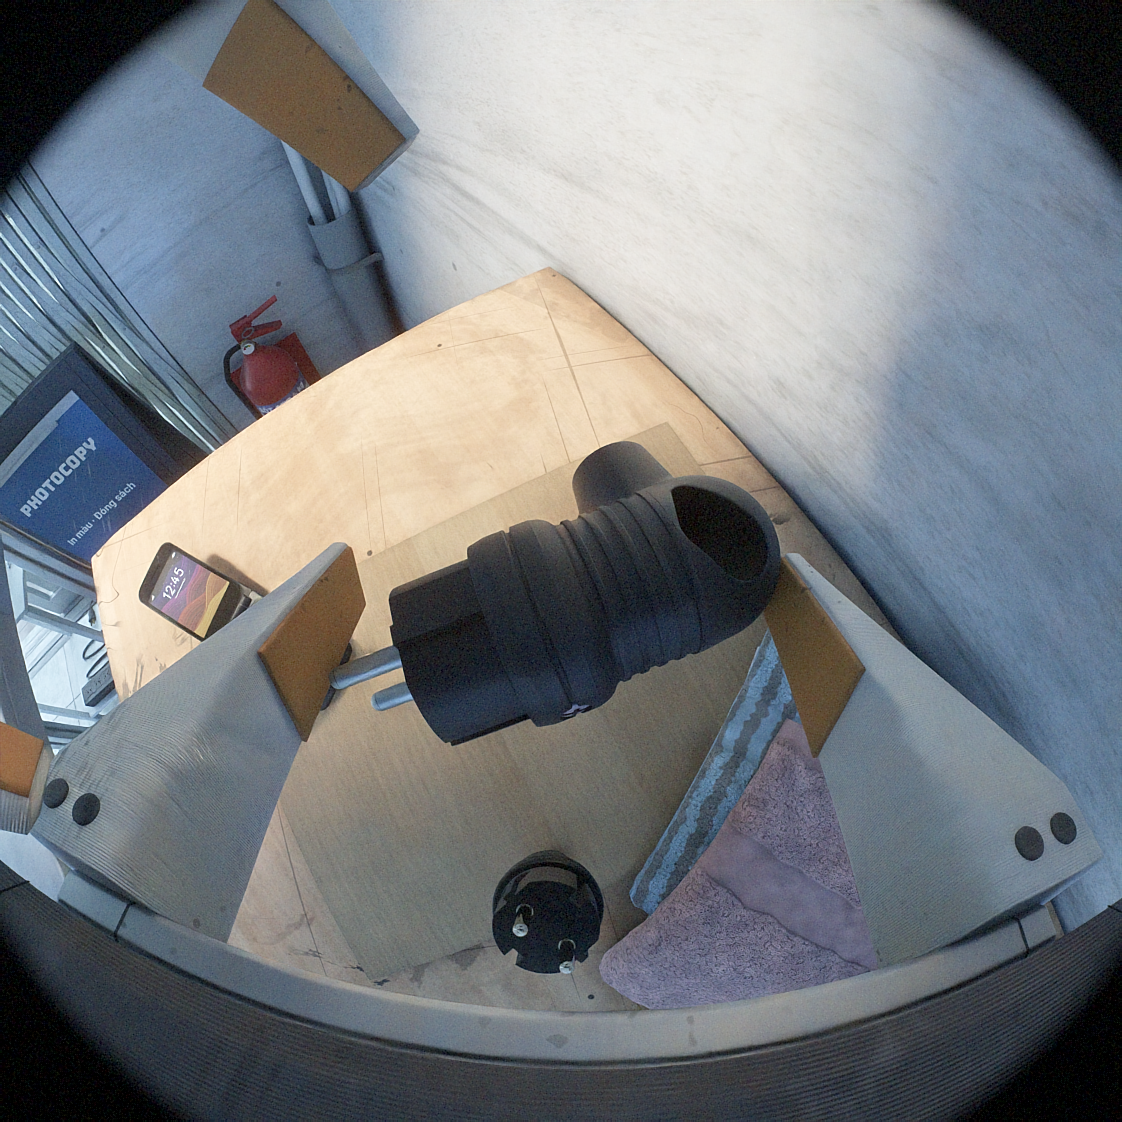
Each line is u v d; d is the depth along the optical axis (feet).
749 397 0.887
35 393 1.418
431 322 1.072
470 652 0.260
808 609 0.269
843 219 0.481
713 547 0.330
